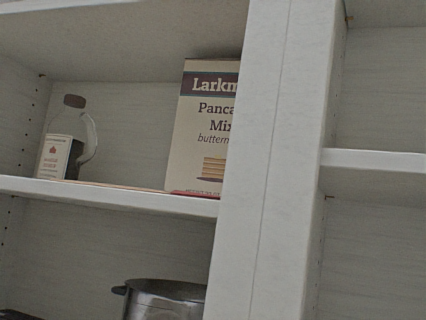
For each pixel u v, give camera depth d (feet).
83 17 2.002
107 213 2.697
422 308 1.971
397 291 2.025
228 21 1.834
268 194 1.336
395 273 2.044
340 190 1.846
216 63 2.072
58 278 2.730
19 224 2.905
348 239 2.152
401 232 2.071
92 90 2.943
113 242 2.639
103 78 2.844
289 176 1.324
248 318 1.284
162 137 2.667
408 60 2.223
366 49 2.315
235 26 1.868
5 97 2.721
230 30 1.911
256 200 1.346
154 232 2.552
